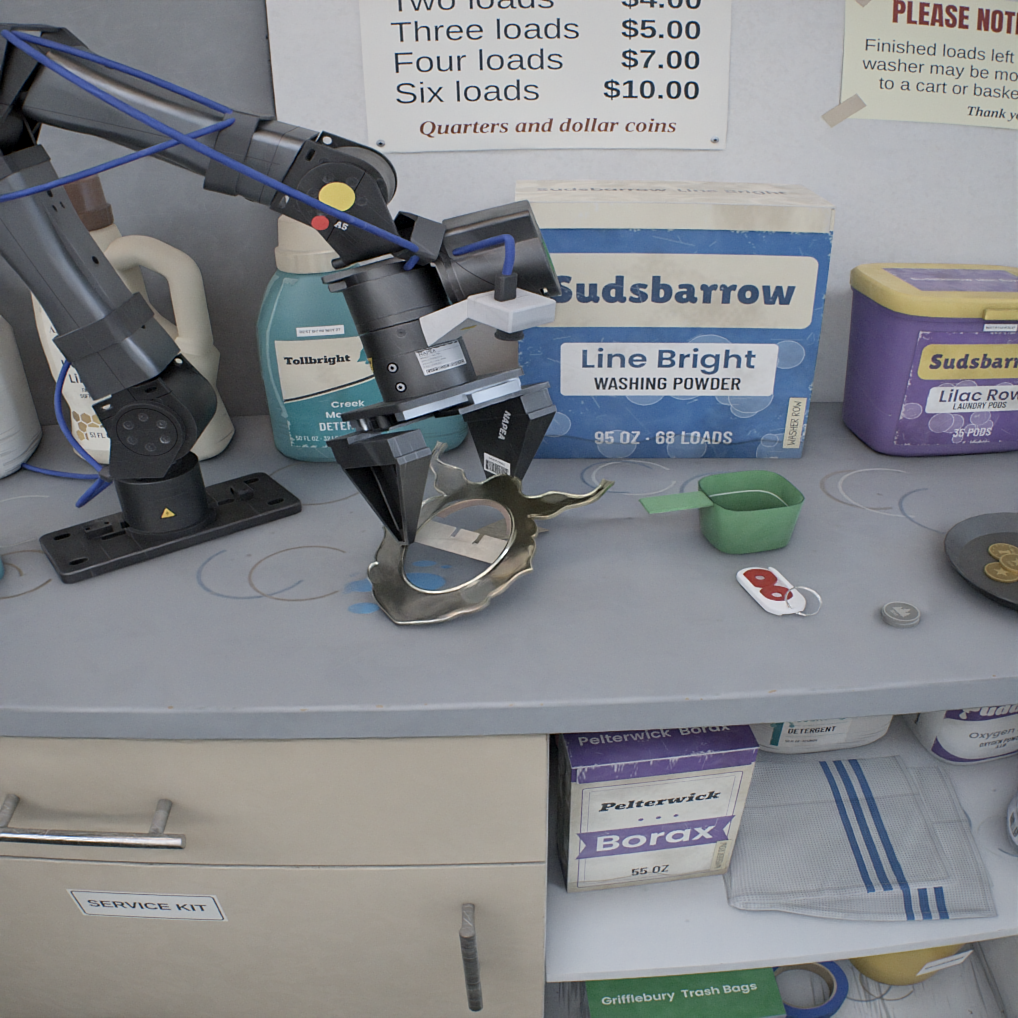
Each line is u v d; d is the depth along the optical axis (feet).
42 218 1.866
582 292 2.459
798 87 2.563
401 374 2.023
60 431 3.035
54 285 1.940
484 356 3.074
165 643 2.019
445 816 2.105
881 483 2.604
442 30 2.441
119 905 2.335
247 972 2.562
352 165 1.790
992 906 2.711
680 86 2.551
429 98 2.560
